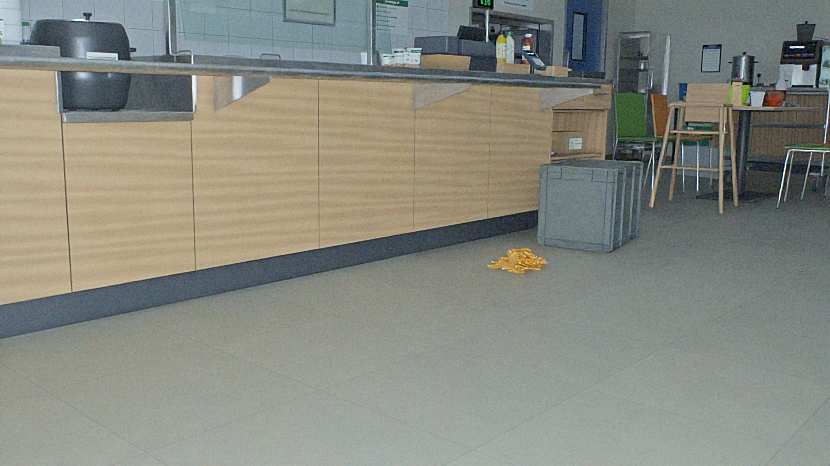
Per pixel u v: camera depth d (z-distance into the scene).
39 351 2.273
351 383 2.061
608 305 2.887
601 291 3.098
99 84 2.628
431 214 3.777
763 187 7.044
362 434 1.749
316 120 3.151
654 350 2.371
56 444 1.672
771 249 4.044
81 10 4.731
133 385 2.021
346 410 1.882
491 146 4.079
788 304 2.936
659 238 4.321
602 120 5.064
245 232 2.955
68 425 1.769
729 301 2.969
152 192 2.641
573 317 2.720
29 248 2.353
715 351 2.368
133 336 2.430
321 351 2.316
